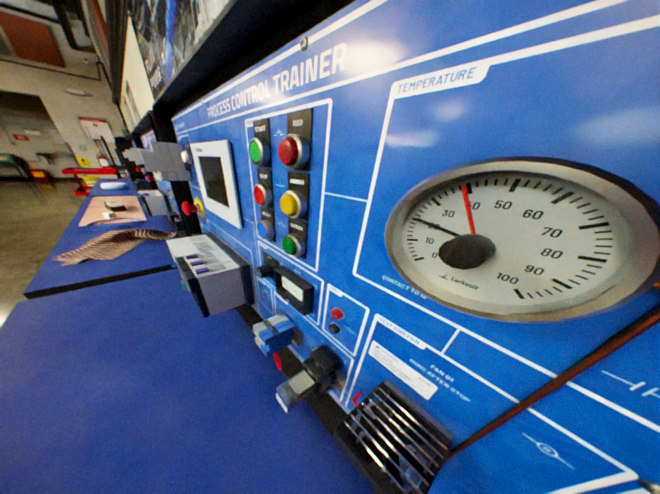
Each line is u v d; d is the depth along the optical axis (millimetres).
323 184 148
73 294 462
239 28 142
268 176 199
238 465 219
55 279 511
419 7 78
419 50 82
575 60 57
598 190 51
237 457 225
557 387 82
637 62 51
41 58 4147
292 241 187
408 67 87
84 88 4653
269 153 184
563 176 54
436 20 76
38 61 4155
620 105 54
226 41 158
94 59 4553
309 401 264
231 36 151
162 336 370
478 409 114
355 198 130
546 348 83
